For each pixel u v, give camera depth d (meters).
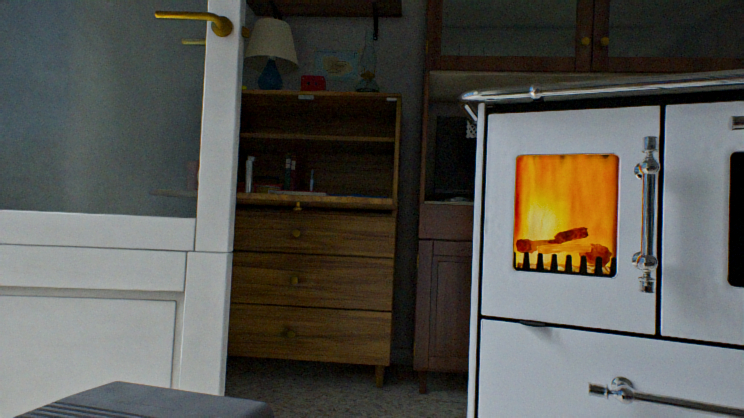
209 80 1.007
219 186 1.000
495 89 0.746
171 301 1.002
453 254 1.738
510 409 0.749
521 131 0.764
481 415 0.765
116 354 0.995
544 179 0.886
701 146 0.673
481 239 0.798
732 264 0.661
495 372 0.760
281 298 1.809
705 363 0.659
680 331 0.671
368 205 1.489
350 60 2.228
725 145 0.663
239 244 1.830
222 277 0.993
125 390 0.357
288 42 2.035
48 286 0.984
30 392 0.988
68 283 0.984
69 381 0.991
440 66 1.772
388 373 2.004
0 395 0.986
